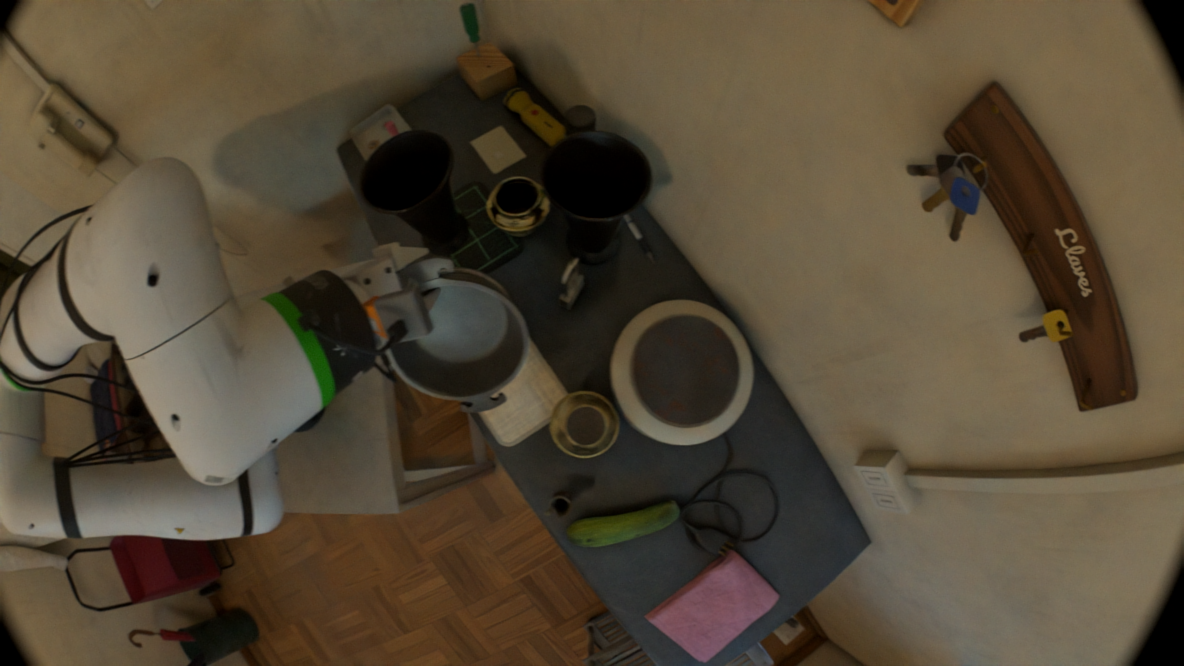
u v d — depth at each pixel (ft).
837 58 0.767
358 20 1.945
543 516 1.998
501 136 2.532
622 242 2.344
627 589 1.893
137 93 1.113
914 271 0.940
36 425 0.477
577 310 2.251
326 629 4.188
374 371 2.274
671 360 1.944
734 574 1.820
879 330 1.208
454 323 1.663
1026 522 0.700
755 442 2.074
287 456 2.138
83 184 1.113
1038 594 0.596
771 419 2.101
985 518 0.921
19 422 0.370
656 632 1.823
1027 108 0.373
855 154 0.923
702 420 1.871
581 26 1.670
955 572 1.160
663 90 1.527
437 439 4.935
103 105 0.932
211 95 1.600
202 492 1.165
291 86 2.030
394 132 2.380
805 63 0.869
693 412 1.880
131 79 1.007
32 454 0.419
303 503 2.069
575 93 2.217
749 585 1.822
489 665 4.174
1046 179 0.390
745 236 1.684
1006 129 0.432
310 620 4.207
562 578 4.517
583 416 1.838
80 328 0.440
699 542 1.891
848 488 1.925
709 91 1.300
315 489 2.095
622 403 1.943
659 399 1.896
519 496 4.774
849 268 1.207
